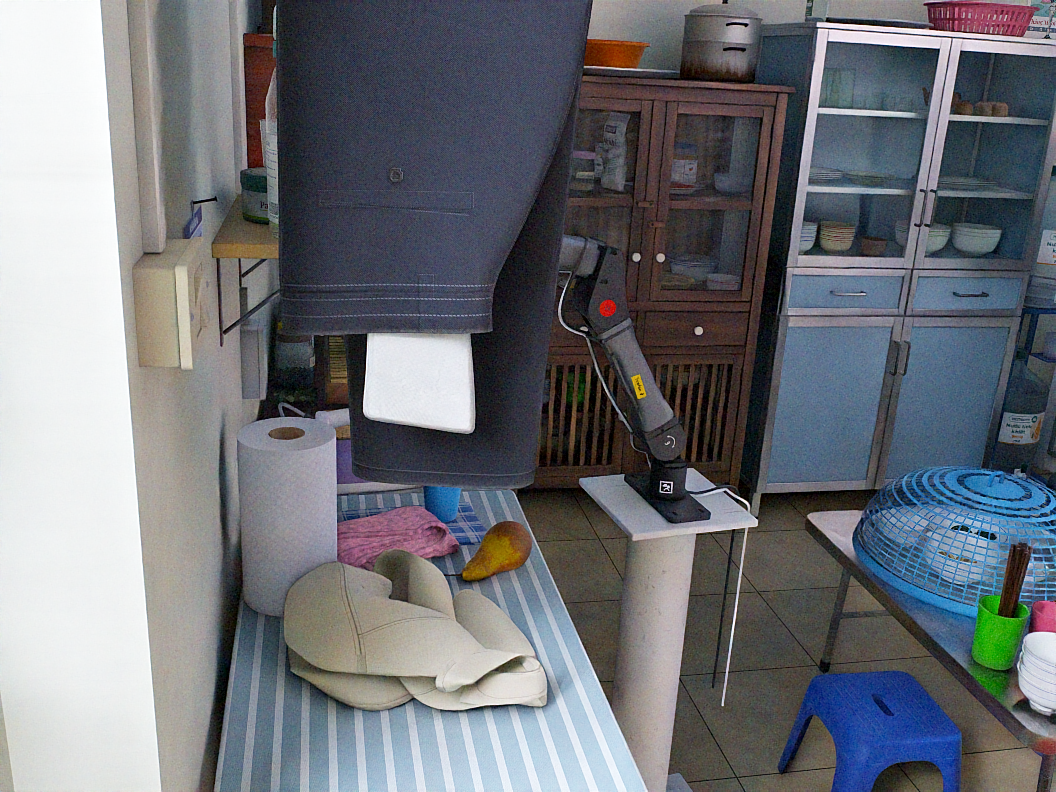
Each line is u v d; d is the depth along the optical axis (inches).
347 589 46.11
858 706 83.79
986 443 144.20
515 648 48.01
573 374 134.48
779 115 122.03
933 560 84.52
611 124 125.70
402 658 43.98
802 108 123.95
